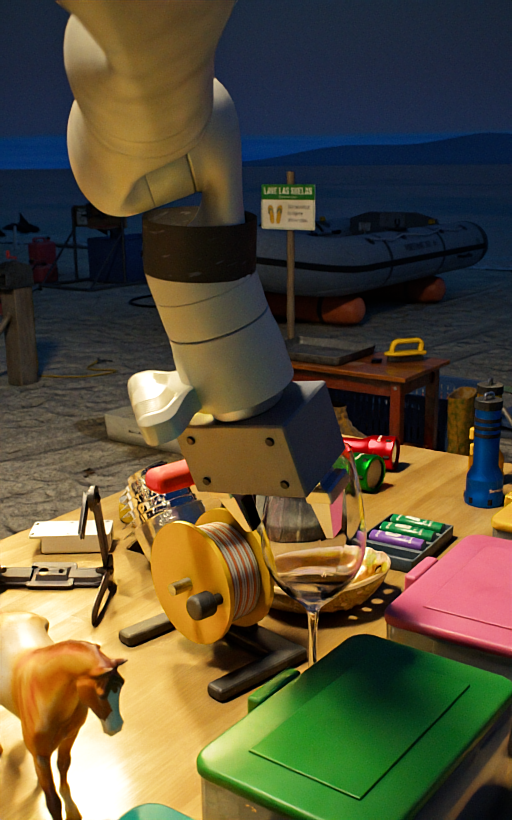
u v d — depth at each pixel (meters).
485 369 5.512
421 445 3.589
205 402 0.616
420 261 7.385
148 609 0.949
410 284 8.095
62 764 0.631
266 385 0.610
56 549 1.084
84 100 0.424
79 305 8.255
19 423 4.454
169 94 0.387
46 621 0.669
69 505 3.365
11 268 5.045
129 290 9.224
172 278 0.577
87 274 10.648
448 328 6.898
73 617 0.933
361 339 6.501
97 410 4.677
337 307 6.935
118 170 0.504
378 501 1.246
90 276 9.934
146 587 0.998
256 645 0.854
